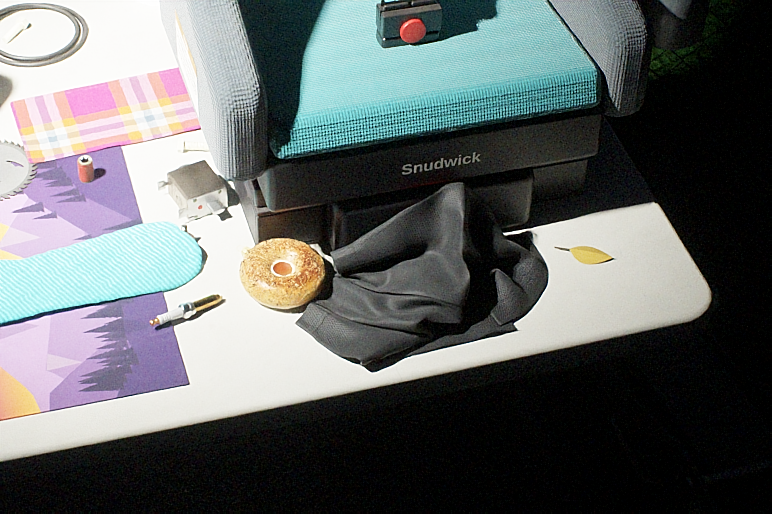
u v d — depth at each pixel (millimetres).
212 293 1597
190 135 1772
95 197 1695
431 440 2420
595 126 1594
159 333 1555
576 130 1591
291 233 1630
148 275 1599
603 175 1728
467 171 1589
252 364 1530
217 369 1525
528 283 1600
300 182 1540
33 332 1554
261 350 1543
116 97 1816
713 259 2704
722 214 2785
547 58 1575
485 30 1616
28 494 2340
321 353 1541
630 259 1635
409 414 2457
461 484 2360
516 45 1594
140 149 1755
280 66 1570
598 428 2437
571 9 1617
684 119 2977
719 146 2917
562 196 1698
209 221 1672
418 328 1533
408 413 2458
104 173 1722
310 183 1544
